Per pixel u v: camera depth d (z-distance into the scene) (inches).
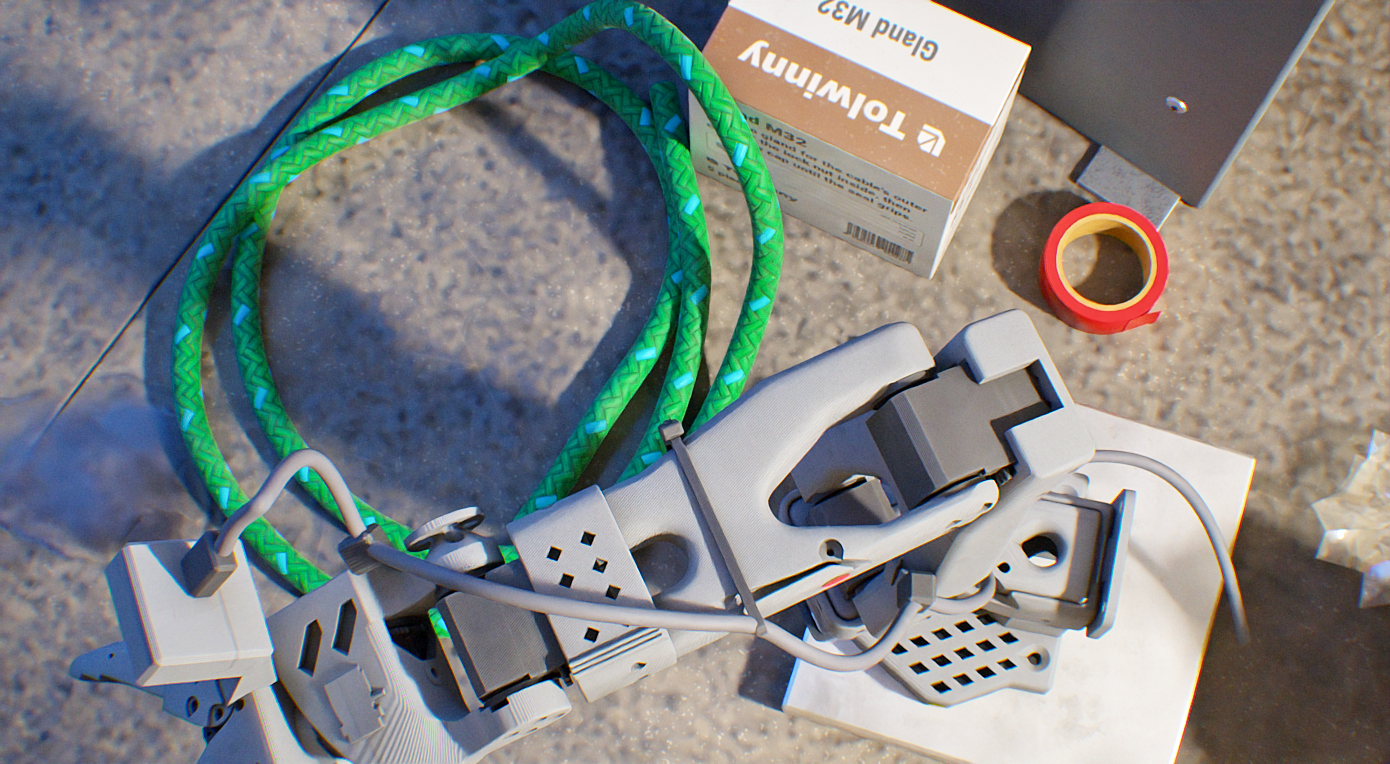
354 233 35.87
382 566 24.40
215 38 36.75
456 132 36.30
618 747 33.78
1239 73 30.92
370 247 35.81
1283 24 28.94
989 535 26.32
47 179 36.14
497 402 35.15
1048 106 36.10
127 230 35.90
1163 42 31.60
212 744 24.70
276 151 35.73
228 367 35.31
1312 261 35.69
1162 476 31.68
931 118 32.13
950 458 24.28
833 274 35.66
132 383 35.25
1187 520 33.96
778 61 32.37
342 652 24.32
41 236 35.89
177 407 34.70
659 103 35.57
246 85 36.53
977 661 32.81
